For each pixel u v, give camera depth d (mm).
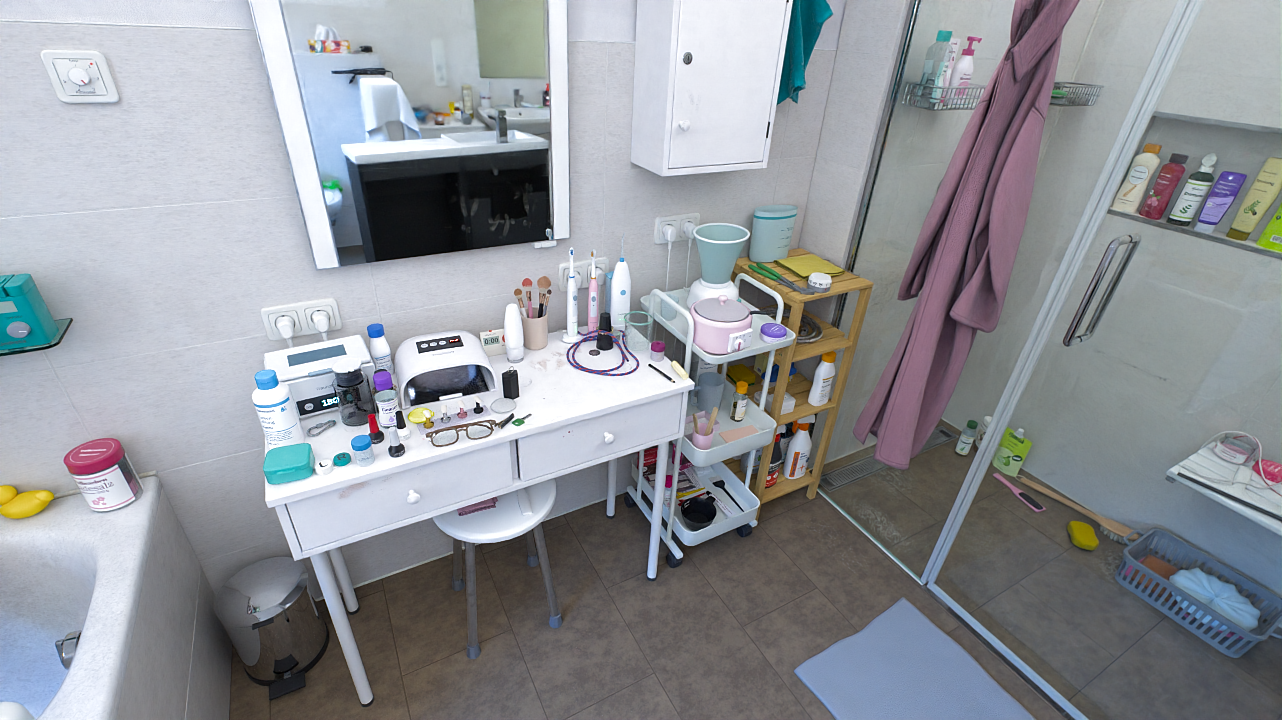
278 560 1508
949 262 1408
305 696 1480
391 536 1741
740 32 1347
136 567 1114
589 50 1362
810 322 1918
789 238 1840
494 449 1248
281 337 1317
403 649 1601
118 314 1156
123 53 989
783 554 1957
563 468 1375
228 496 1440
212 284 1211
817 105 1766
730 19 1320
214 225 1165
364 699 1449
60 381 1162
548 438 1308
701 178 1684
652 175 1601
